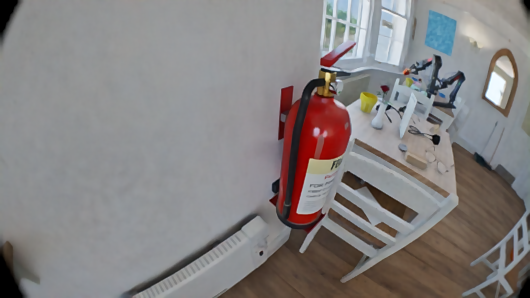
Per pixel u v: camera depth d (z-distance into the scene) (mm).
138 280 299
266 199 585
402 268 799
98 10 91
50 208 106
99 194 182
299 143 334
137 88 180
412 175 551
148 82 188
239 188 444
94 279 185
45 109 83
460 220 962
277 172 549
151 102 203
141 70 173
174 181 289
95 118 149
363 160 427
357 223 571
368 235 634
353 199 527
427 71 2139
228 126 327
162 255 337
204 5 184
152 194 262
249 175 449
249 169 437
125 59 150
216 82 265
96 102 143
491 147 1436
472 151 1820
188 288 357
